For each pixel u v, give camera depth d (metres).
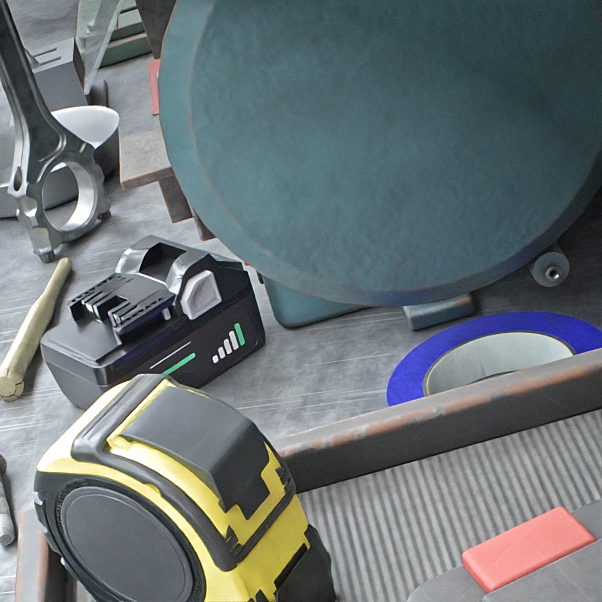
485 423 0.498
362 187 0.677
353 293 0.720
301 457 0.500
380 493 0.493
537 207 0.693
